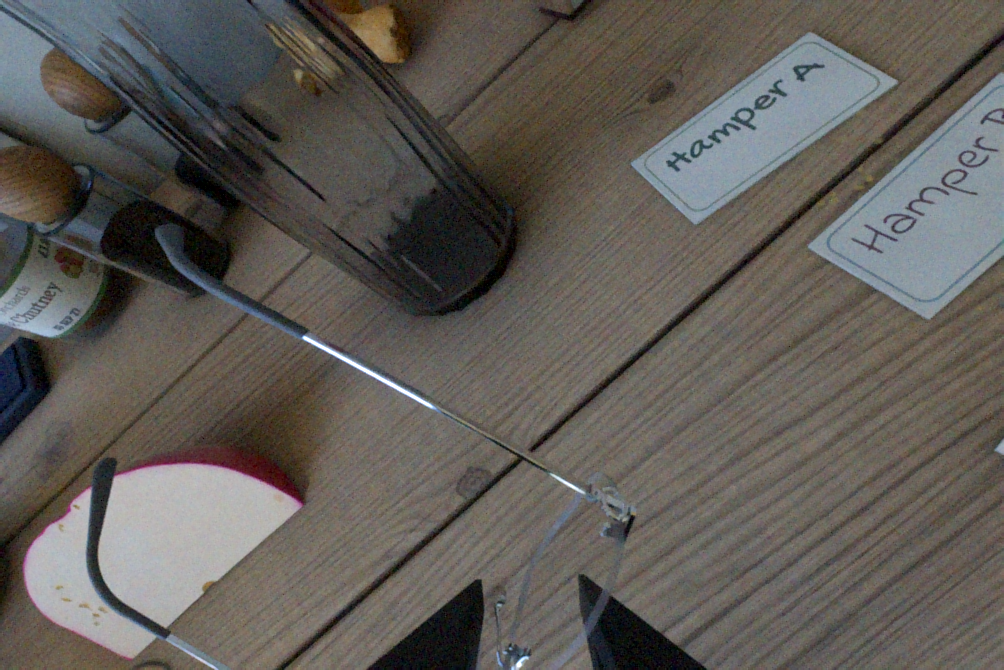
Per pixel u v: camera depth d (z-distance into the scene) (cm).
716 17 27.1
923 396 18.2
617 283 24.2
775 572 18.2
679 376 21.7
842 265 20.5
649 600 19.4
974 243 19.0
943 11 22.5
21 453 38.3
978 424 17.4
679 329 22.4
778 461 19.3
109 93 29.8
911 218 20.1
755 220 22.7
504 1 34.2
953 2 22.5
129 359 37.0
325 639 23.9
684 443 20.7
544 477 22.5
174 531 26.3
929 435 17.8
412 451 25.5
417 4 37.9
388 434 26.3
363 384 28.0
